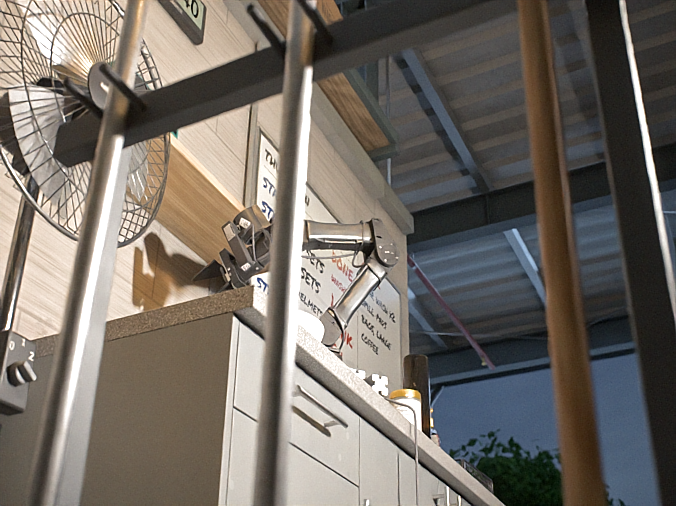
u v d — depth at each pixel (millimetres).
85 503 1410
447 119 5632
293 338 646
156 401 1430
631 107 651
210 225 2288
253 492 591
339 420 1634
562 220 573
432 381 8674
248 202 2701
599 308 8366
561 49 5345
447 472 2181
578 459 496
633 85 658
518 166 6376
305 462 1567
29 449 1519
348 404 1789
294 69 764
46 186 1327
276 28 3079
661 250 594
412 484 2034
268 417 610
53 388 724
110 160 838
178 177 2105
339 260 3312
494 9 736
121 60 897
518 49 5400
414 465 2069
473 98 5768
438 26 754
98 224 803
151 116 872
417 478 1912
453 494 2294
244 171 2770
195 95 853
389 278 3821
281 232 683
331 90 3509
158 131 882
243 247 1968
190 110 854
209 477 1319
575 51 5359
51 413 713
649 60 5468
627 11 5121
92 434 1465
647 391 559
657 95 5716
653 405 553
